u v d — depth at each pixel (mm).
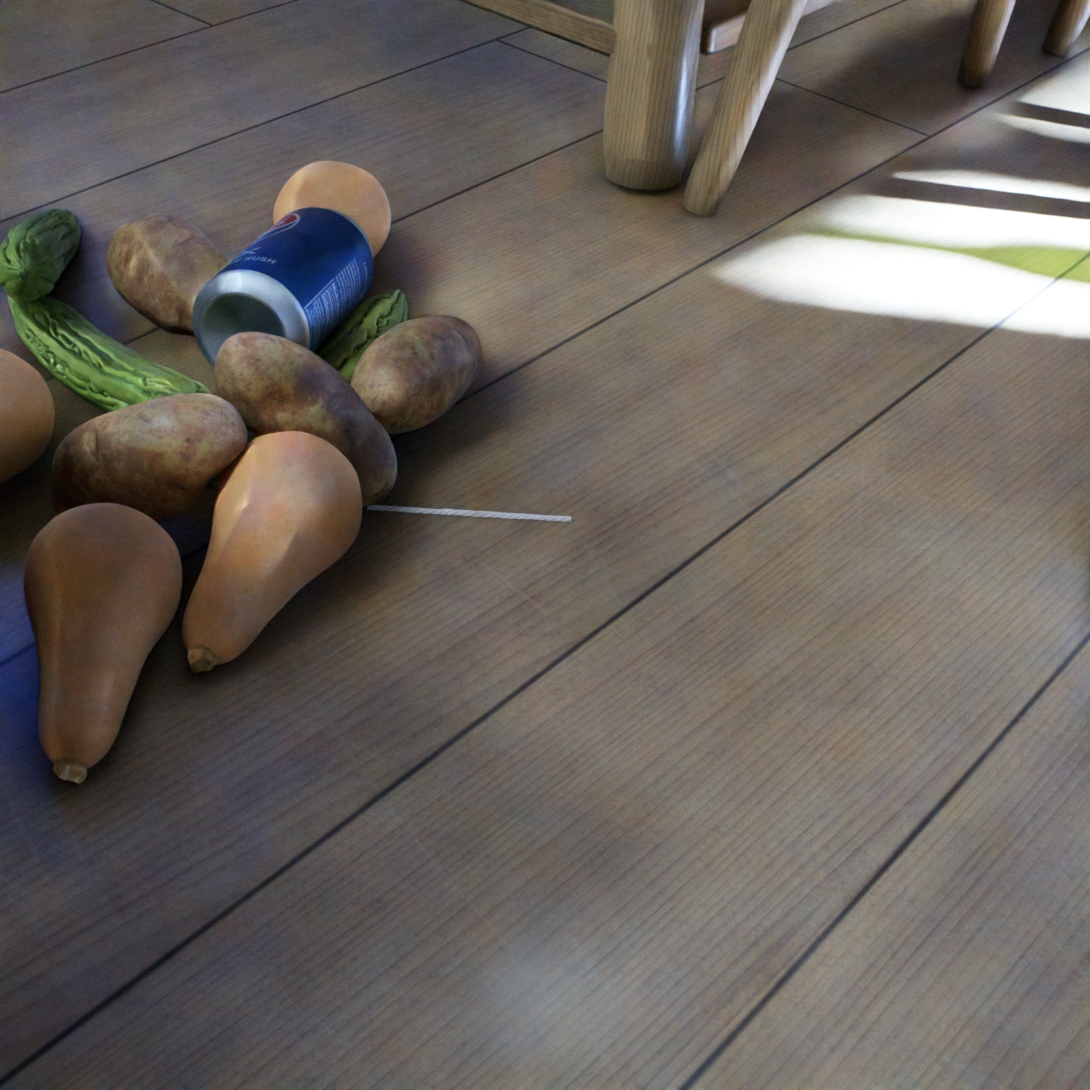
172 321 870
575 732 669
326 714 666
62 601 634
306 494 694
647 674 700
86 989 551
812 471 831
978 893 614
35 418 752
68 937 567
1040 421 886
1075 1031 566
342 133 1115
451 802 633
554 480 808
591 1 1051
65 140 1078
